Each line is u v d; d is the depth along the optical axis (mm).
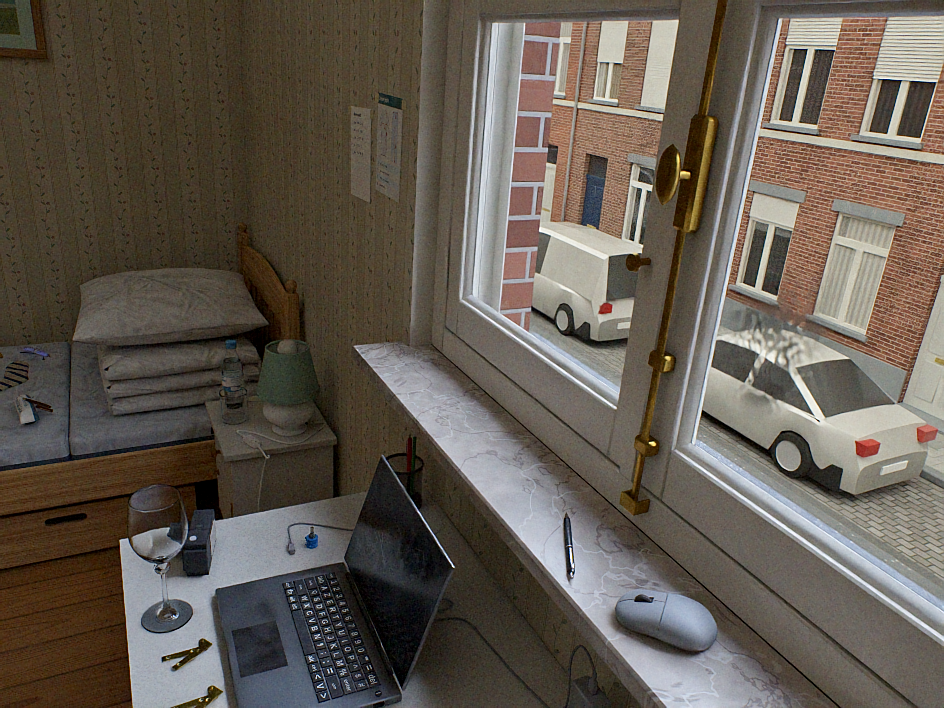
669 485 951
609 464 1062
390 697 1046
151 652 1110
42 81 2658
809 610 771
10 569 2332
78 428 2304
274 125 2532
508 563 1275
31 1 2543
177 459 2378
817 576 757
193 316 2442
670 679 767
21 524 2281
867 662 715
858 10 667
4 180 2716
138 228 2979
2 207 2744
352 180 1820
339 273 2015
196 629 1160
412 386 1400
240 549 1351
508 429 1264
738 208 827
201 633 1153
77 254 2914
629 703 993
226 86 2933
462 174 1391
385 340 1731
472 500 1092
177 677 1070
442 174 1467
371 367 1471
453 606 1251
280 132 2464
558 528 1004
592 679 961
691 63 824
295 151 2309
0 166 2695
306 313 2406
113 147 2835
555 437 1187
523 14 1158
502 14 1205
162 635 1143
